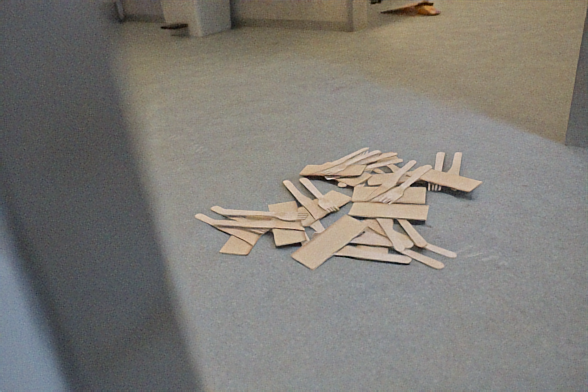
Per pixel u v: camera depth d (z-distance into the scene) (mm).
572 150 998
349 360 571
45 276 108
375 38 2107
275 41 2242
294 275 720
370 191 904
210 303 682
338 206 874
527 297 637
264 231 813
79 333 118
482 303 634
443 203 861
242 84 1655
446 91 1399
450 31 2096
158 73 1900
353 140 1145
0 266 104
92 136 109
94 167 111
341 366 565
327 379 550
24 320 111
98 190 113
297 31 2410
